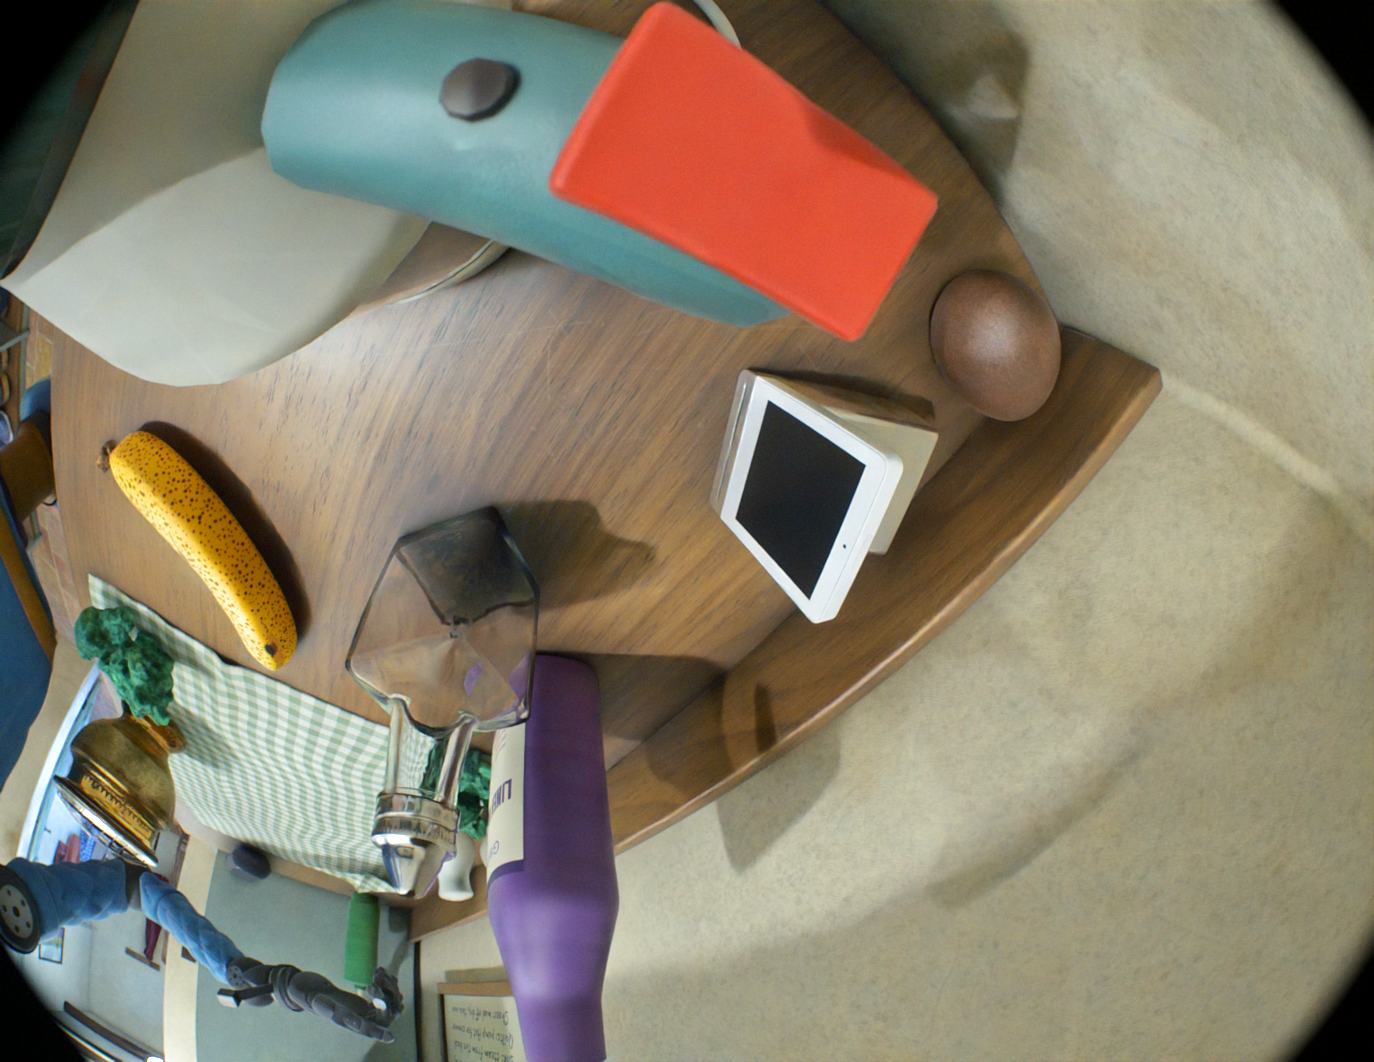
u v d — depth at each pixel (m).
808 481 0.162
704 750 0.289
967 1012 0.114
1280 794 0.060
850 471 0.144
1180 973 0.055
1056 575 0.191
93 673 1.062
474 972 0.433
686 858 0.293
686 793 0.281
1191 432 0.145
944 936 0.147
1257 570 0.102
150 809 0.170
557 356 0.173
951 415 0.222
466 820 0.288
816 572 0.163
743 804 0.282
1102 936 0.094
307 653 0.235
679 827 0.314
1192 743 0.105
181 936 0.202
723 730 0.284
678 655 0.289
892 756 0.221
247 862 0.391
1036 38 0.064
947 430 0.227
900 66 0.127
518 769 0.203
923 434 0.178
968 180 0.149
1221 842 0.074
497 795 0.203
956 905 0.152
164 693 0.180
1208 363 0.121
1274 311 0.063
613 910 0.166
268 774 0.311
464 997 0.404
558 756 0.213
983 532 0.203
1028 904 0.128
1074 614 0.175
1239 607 0.106
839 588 0.156
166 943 1.217
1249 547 0.108
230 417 0.147
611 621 0.262
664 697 0.313
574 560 0.232
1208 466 0.134
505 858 0.169
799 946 0.196
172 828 2.217
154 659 0.180
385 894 0.579
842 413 0.167
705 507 0.229
